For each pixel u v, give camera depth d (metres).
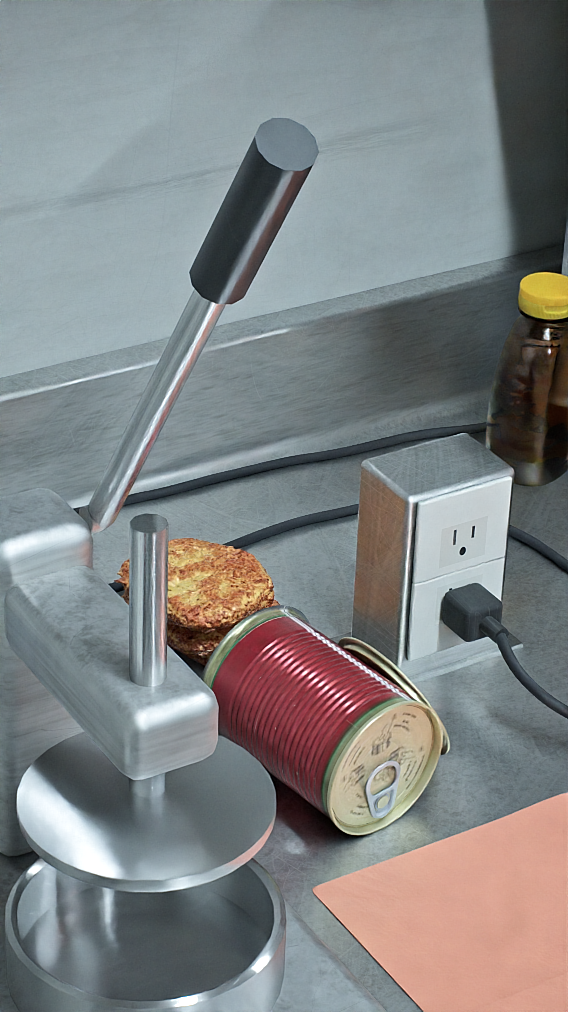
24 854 1.374
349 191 1.790
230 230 1.089
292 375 1.802
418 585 1.546
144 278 1.731
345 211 1.797
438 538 1.537
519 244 1.899
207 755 1.210
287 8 1.691
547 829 1.460
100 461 1.747
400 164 1.804
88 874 1.193
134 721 1.180
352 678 1.438
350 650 1.490
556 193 1.895
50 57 1.612
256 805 1.238
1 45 1.590
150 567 1.165
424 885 1.415
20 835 1.356
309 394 1.819
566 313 1.743
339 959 1.360
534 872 1.428
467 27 1.778
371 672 1.454
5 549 1.268
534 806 1.478
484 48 1.795
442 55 1.778
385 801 1.455
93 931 1.314
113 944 1.306
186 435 1.777
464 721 1.553
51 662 1.237
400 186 1.813
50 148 1.644
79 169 1.663
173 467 1.784
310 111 1.740
